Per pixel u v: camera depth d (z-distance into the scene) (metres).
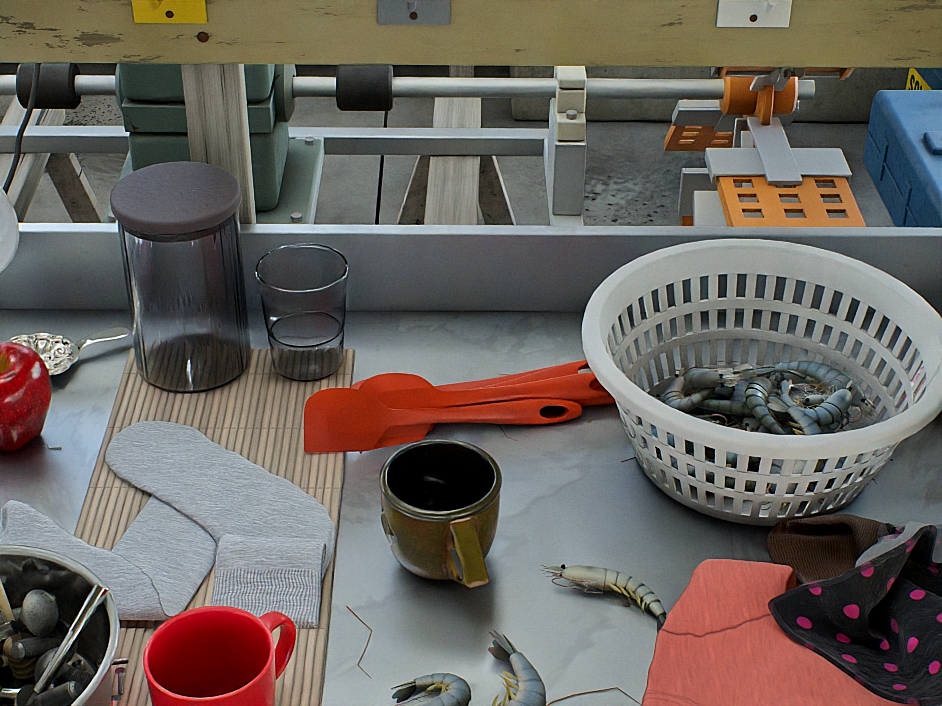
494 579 1.151
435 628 1.109
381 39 1.285
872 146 3.026
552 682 1.067
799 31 1.284
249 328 1.421
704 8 1.272
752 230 1.408
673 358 1.333
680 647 1.085
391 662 1.081
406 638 1.100
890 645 1.087
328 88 1.952
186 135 1.900
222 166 1.375
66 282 1.426
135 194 1.264
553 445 1.283
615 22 1.278
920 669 1.041
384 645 1.095
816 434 1.211
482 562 1.095
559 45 1.290
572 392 1.310
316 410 1.257
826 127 3.657
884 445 1.110
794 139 3.604
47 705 1.000
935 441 1.293
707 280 1.429
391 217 3.289
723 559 1.133
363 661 1.082
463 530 1.097
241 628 1.008
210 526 1.172
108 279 1.424
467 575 1.090
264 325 1.425
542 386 1.306
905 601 1.086
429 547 1.111
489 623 1.113
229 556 1.131
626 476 1.251
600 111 3.646
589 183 3.420
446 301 1.441
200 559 1.151
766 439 1.097
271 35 1.283
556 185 1.973
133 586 1.104
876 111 2.997
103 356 1.382
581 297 1.439
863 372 1.295
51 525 1.147
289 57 1.294
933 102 2.965
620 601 1.133
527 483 1.243
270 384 1.343
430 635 1.103
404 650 1.091
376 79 1.935
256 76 1.852
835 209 1.761
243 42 1.286
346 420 1.262
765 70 1.828
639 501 1.226
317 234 1.398
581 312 1.448
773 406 1.229
